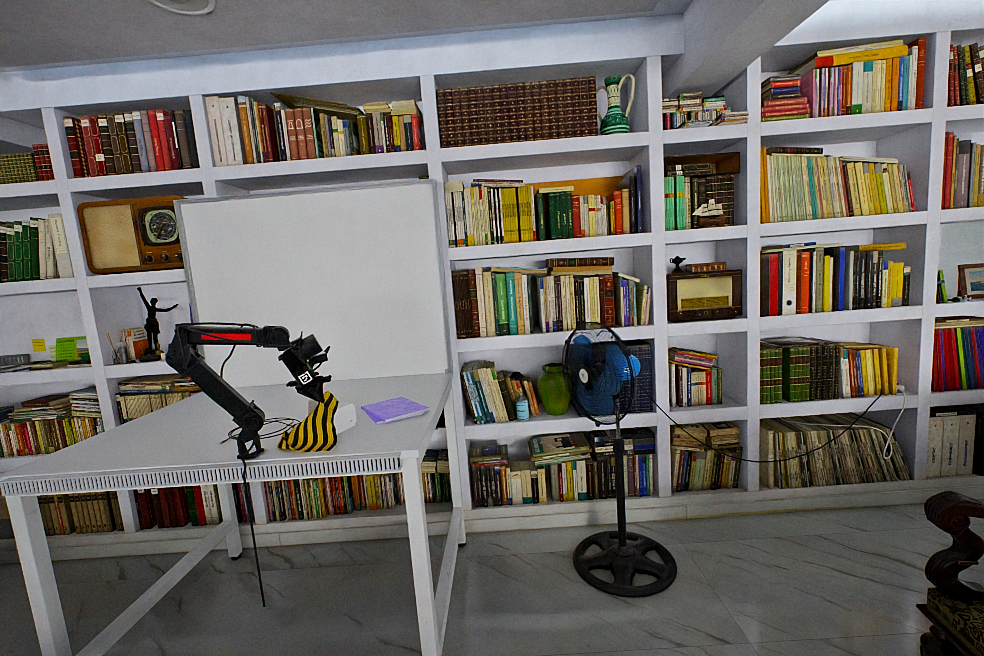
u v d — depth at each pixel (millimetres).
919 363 2324
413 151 2204
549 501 2477
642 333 2314
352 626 1858
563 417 2408
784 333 2629
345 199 2168
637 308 2403
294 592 2091
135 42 1844
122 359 2374
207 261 2221
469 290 2321
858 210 2239
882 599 1788
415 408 1638
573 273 2303
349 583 2124
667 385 2349
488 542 2361
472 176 2525
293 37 1897
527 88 2178
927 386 2338
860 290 2293
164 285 2621
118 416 2427
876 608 1746
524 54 2140
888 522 2271
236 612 1990
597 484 2451
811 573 1959
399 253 2197
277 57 2151
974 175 2211
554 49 2136
